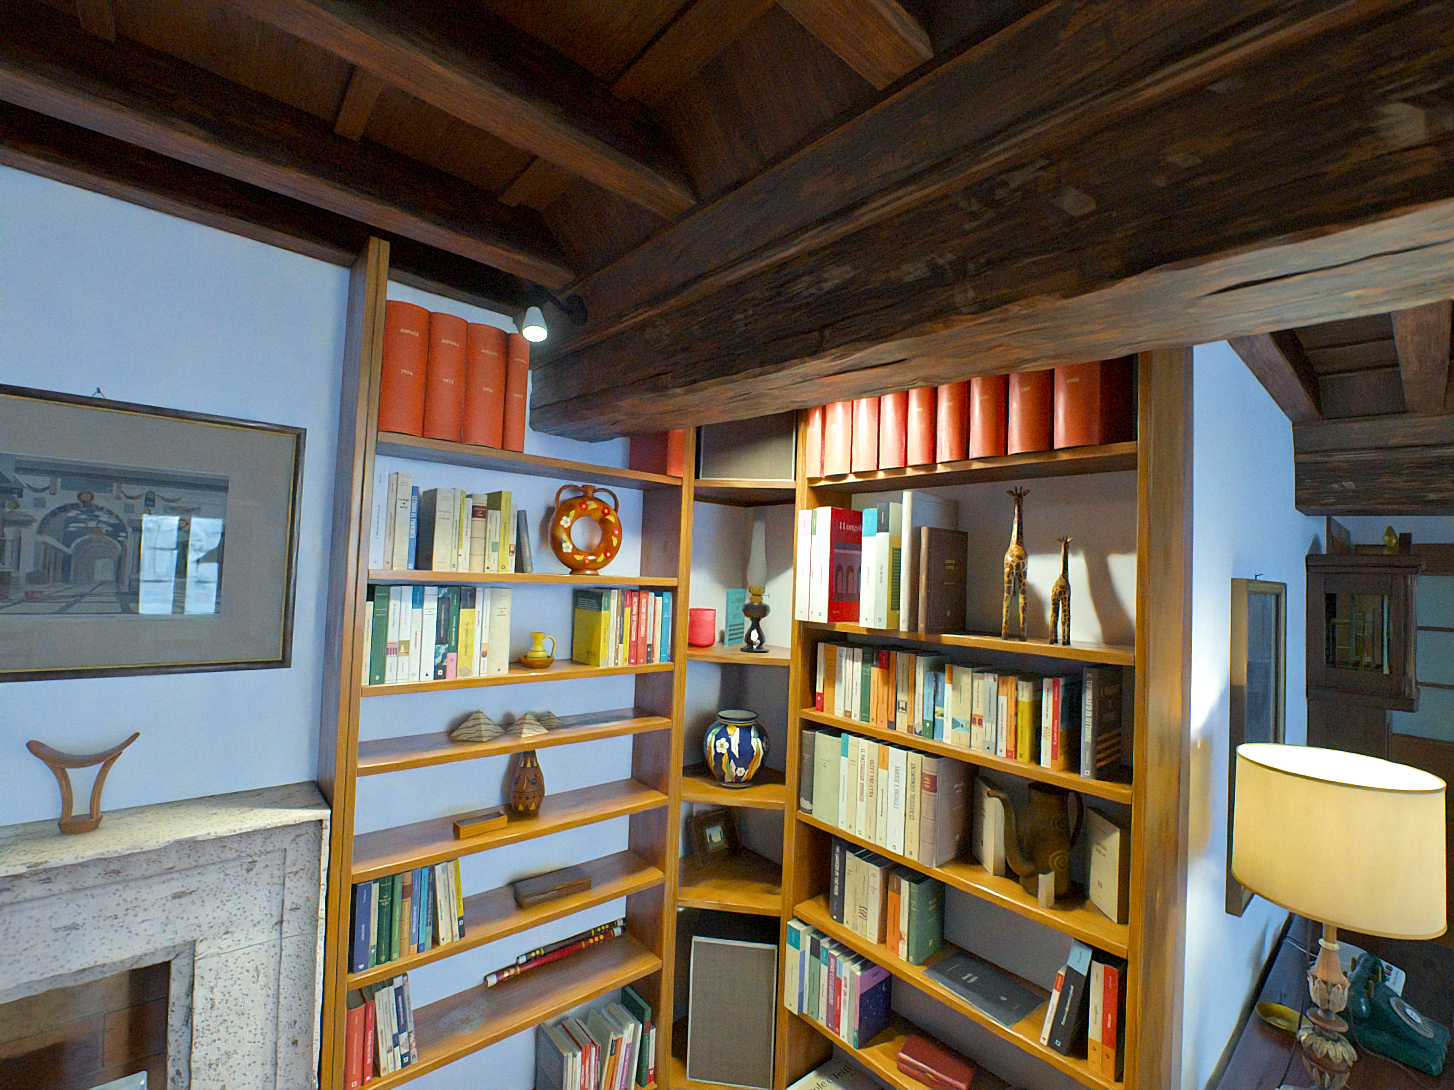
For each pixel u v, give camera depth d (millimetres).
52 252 1087
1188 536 1206
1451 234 471
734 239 1004
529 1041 1650
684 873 1876
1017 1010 1267
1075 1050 1163
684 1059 1808
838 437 1603
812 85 806
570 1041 1586
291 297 1325
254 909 1139
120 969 1034
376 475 1267
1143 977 1047
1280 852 1016
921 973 1387
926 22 687
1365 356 1739
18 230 1058
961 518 1561
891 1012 1613
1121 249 594
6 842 985
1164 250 564
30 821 1065
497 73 816
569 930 1730
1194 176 545
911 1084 1378
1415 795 929
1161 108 572
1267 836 1038
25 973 944
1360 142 465
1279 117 502
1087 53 598
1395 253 504
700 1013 1734
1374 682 2106
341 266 1386
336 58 915
